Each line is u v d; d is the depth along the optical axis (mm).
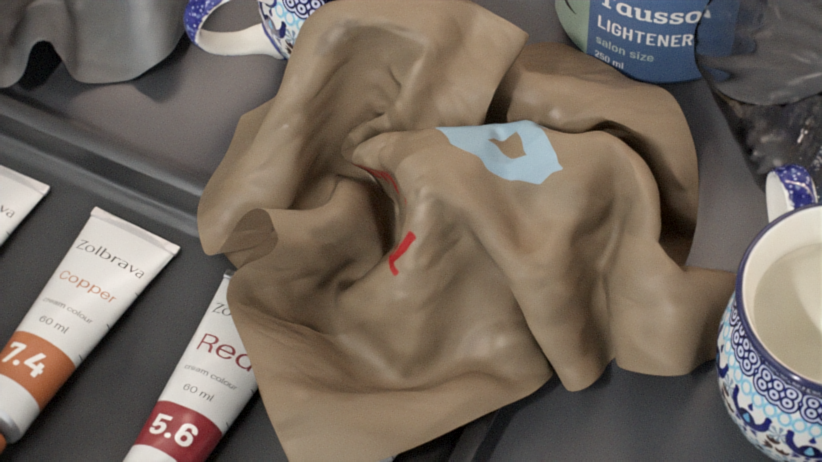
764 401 902
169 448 933
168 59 1066
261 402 972
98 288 985
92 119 1050
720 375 929
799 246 921
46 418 970
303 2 991
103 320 979
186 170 1035
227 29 1074
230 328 976
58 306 977
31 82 1062
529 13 1075
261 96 1055
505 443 964
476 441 941
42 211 1022
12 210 1013
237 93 1056
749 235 1012
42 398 956
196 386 955
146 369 981
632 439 964
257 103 1053
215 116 1050
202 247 1010
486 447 963
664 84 1053
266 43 1032
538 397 974
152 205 1019
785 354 975
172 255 1004
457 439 955
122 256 998
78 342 970
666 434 964
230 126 1047
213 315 983
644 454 960
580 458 960
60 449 963
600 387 976
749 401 909
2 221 1008
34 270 1006
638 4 999
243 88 1057
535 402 973
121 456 960
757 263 905
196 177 1008
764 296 962
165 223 1017
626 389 975
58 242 1013
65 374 965
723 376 924
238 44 1028
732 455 959
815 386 870
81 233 1009
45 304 979
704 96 1049
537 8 1076
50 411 972
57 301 979
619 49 1033
